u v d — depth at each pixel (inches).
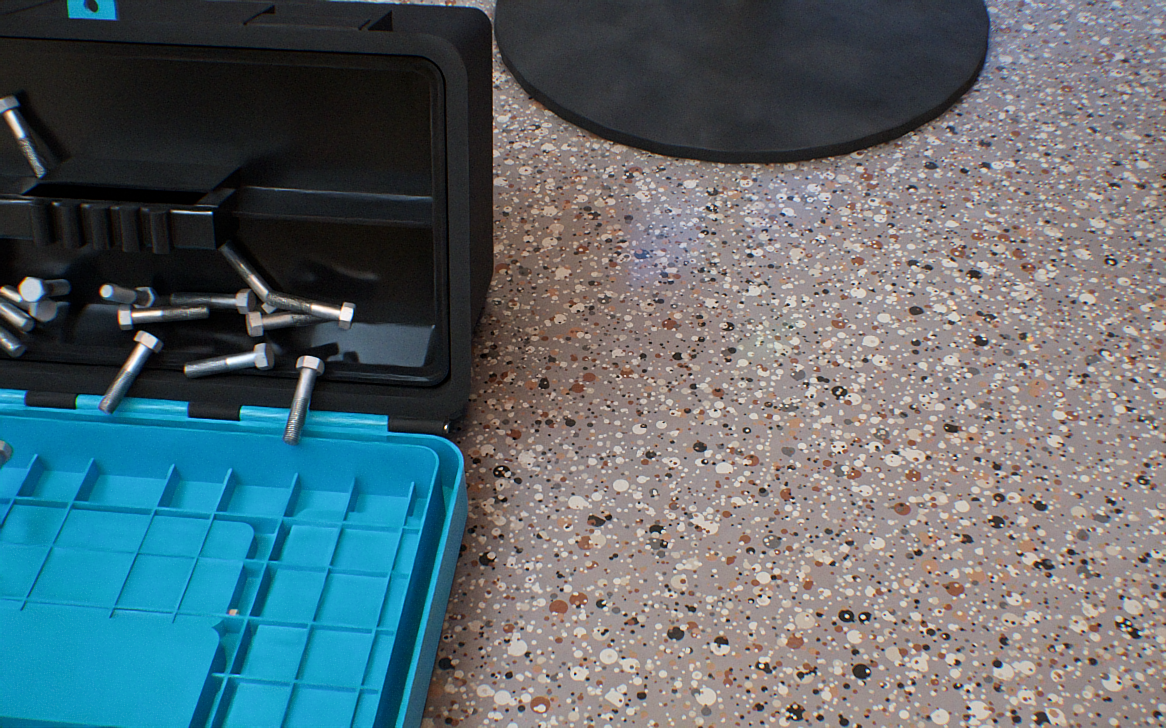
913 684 30.26
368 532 32.62
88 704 28.97
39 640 30.11
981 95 45.47
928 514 33.50
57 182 32.67
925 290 39.01
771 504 33.79
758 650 30.93
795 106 44.08
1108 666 30.49
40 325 34.99
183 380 33.65
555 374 36.97
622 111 44.23
